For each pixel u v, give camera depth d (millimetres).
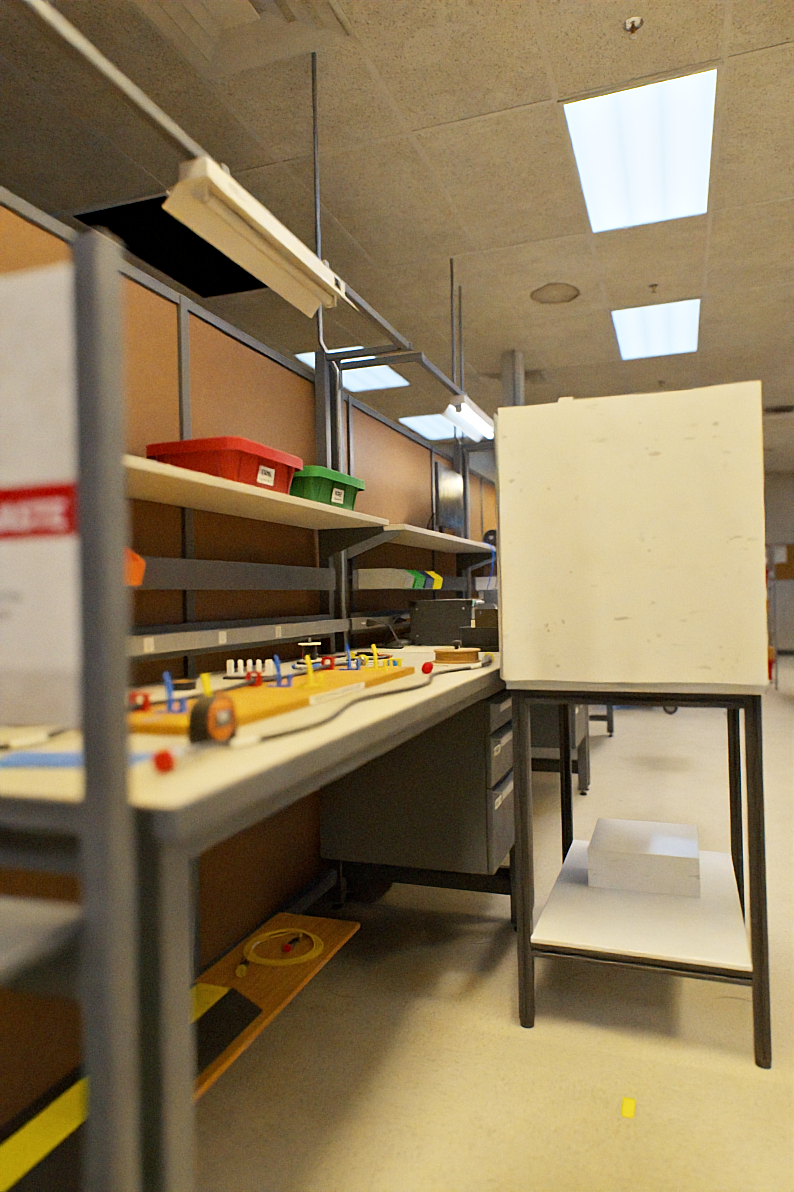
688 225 4221
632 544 1870
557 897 2244
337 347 6104
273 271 1898
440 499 3720
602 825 2552
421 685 1659
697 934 1987
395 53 2844
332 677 1756
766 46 2859
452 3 2614
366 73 2948
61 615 715
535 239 4341
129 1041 705
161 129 1411
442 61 2891
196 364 2135
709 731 6140
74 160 3487
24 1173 1248
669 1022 2008
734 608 1796
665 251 4534
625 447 1876
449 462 4503
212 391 2206
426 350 6241
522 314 5490
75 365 697
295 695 1440
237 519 2316
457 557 4493
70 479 712
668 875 2249
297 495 2250
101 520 688
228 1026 1702
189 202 1570
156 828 758
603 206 3974
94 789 691
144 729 1146
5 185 3684
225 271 4655
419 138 3368
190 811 775
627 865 2287
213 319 2207
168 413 2012
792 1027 1977
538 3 2623
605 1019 2027
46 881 1597
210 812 807
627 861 2287
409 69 2931
